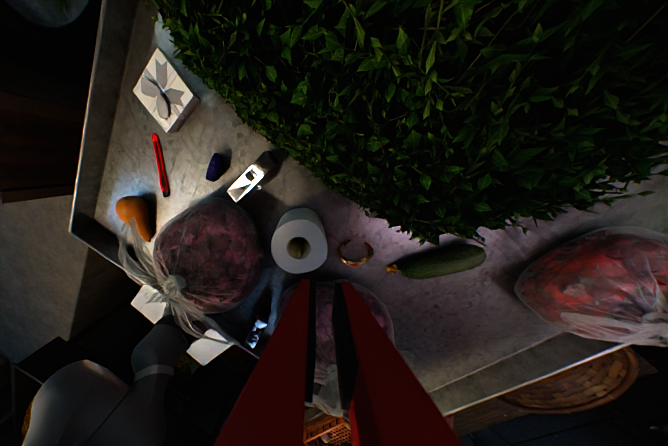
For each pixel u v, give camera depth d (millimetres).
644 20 139
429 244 425
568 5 151
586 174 203
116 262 540
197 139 428
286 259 397
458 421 831
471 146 217
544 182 221
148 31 368
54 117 431
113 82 397
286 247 386
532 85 171
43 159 463
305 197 434
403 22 177
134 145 459
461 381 545
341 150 260
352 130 239
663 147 219
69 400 347
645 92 160
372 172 261
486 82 181
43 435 314
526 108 183
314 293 65
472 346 504
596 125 205
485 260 418
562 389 657
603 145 187
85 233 547
